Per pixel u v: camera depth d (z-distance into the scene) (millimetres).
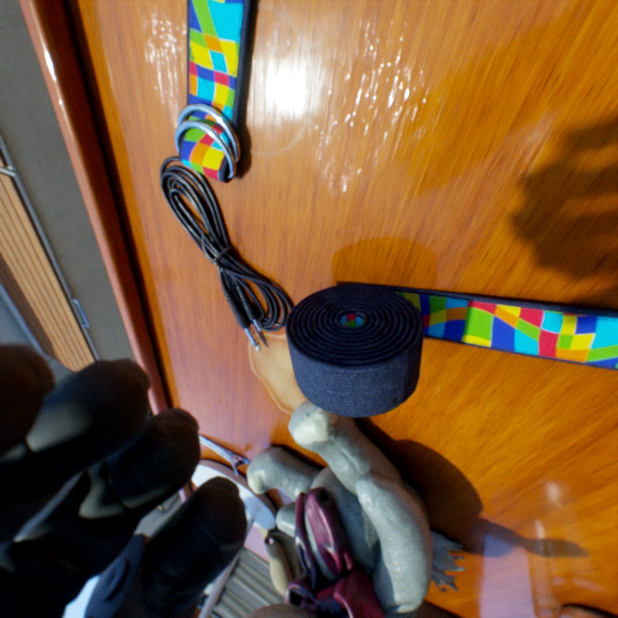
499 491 268
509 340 183
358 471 272
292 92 165
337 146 170
